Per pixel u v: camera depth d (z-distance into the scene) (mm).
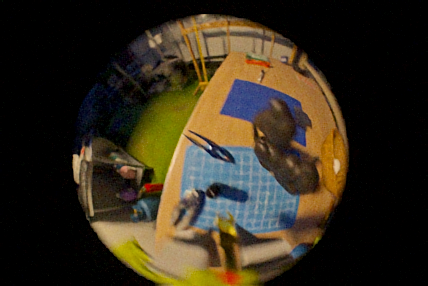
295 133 78
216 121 253
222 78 303
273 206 165
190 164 234
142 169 954
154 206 749
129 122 1692
